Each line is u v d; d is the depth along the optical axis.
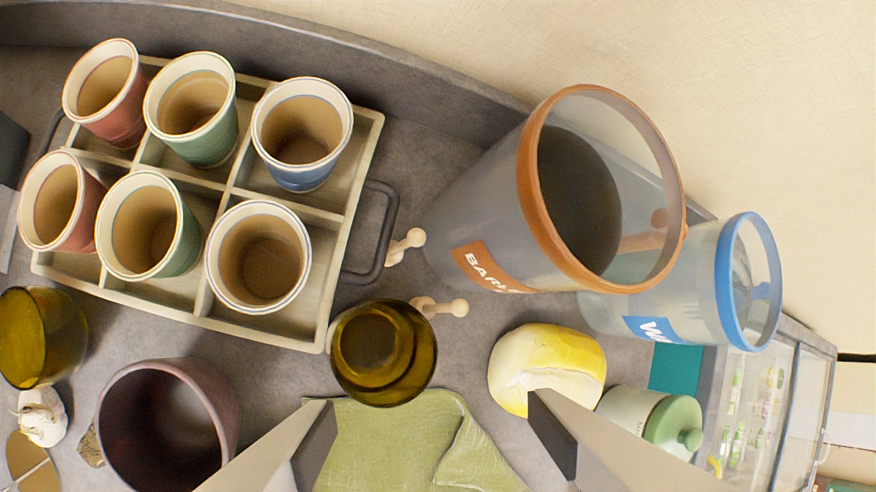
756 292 0.367
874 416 1.256
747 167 0.342
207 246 0.186
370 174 0.330
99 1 0.117
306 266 0.218
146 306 0.205
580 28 0.227
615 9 0.201
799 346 0.801
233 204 0.246
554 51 0.258
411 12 0.232
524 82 0.306
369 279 0.293
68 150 0.149
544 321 0.415
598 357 0.374
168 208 0.218
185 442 0.210
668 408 0.356
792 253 0.526
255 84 0.246
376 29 0.253
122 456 0.141
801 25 0.152
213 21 0.188
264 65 0.255
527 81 0.303
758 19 0.165
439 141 0.363
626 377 0.474
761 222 0.303
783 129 0.262
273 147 0.260
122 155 0.205
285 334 0.281
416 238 0.239
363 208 0.327
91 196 0.151
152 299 0.225
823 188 0.320
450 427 0.355
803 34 0.158
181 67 0.173
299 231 0.220
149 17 0.161
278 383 0.286
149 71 0.202
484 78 0.309
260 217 0.225
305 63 0.256
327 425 0.082
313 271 0.298
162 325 0.236
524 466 0.399
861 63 0.151
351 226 0.322
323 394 0.305
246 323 0.268
